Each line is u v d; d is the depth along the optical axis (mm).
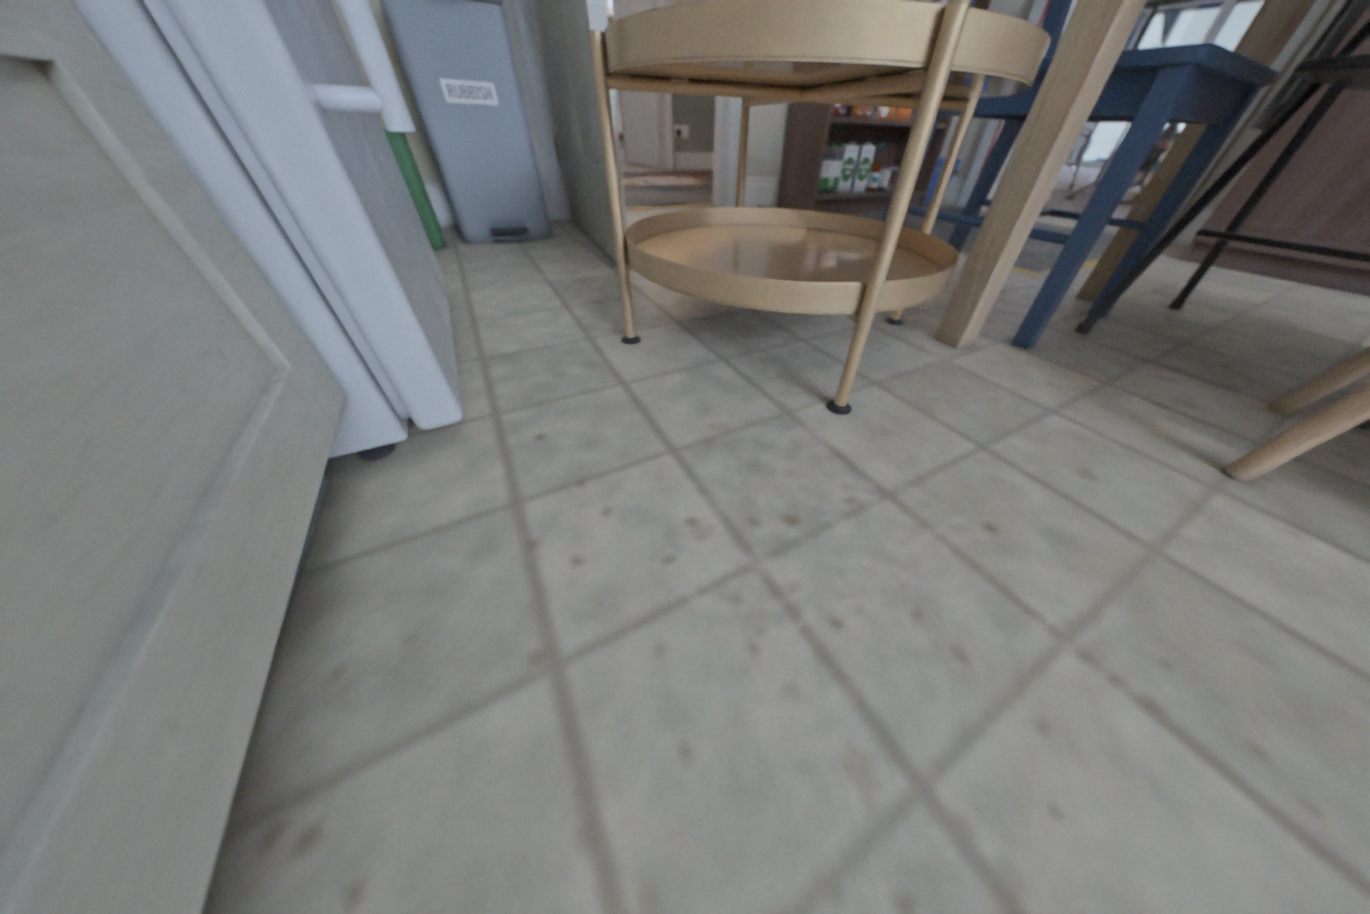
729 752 272
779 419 586
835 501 460
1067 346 834
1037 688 310
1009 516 451
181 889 131
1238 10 5422
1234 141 1551
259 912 210
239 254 286
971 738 283
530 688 298
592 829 240
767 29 357
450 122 1136
